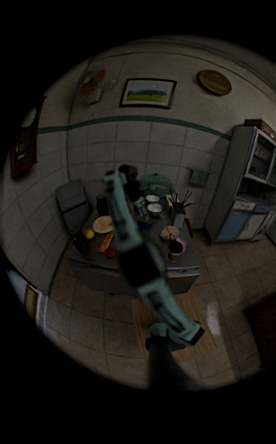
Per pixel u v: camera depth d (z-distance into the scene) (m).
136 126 0.961
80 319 0.446
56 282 0.604
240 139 1.010
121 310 0.725
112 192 0.206
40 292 0.335
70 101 0.409
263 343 0.309
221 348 0.462
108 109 0.744
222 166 1.394
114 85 0.543
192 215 1.788
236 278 1.234
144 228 0.704
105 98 0.634
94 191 1.285
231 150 1.203
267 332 0.380
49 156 0.560
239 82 0.619
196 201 1.653
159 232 0.701
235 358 0.300
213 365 0.279
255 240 1.913
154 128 1.014
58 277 0.669
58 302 0.436
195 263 0.554
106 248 0.485
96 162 1.083
